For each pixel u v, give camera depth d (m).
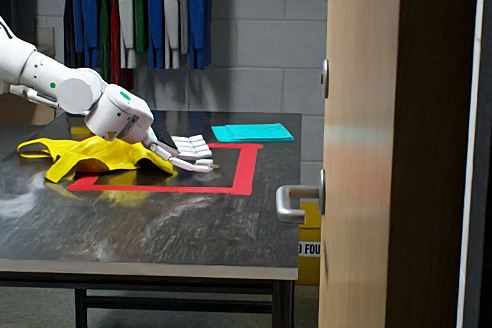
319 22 4.120
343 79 1.033
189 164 2.131
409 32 0.567
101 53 3.795
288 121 2.861
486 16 0.494
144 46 3.775
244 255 1.697
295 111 4.212
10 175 2.217
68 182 2.163
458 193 0.587
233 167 2.312
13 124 4.313
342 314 0.983
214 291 1.668
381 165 0.641
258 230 1.837
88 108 2.067
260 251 1.719
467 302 0.529
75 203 2.001
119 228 1.840
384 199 0.619
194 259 1.674
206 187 2.132
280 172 2.270
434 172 0.585
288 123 2.832
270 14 4.126
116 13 3.755
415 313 0.606
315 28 4.126
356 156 0.845
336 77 1.160
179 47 3.783
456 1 0.562
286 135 2.632
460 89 0.573
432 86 0.573
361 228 0.782
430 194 0.588
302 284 3.870
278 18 4.128
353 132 0.883
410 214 0.591
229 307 3.109
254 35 4.151
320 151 4.244
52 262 1.663
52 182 2.161
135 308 3.121
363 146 0.778
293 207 1.989
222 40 4.165
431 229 0.593
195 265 1.650
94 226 1.851
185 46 3.740
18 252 1.700
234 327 3.460
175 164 2.130
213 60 4.187
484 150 0.489
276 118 2.904
